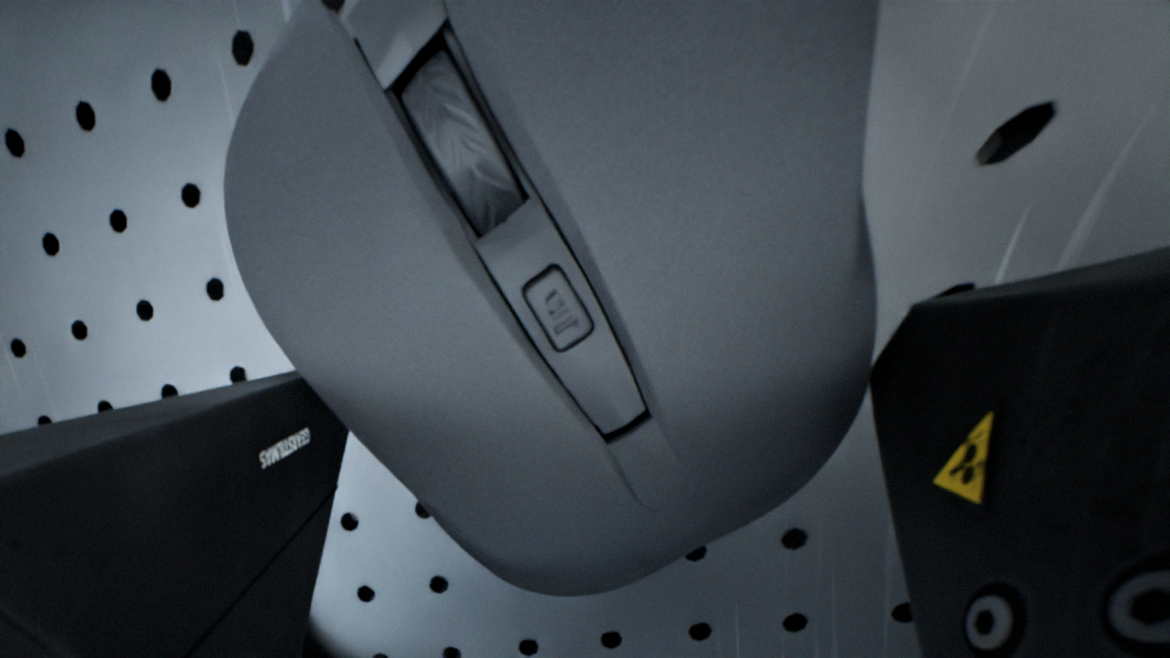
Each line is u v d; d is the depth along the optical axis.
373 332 0.101
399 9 0.092
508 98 0.088
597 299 0.116
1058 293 0.079
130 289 0.225
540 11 0.086
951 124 0.167
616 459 0.098
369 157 0.096
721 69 0.082
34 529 0.056
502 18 0.088
